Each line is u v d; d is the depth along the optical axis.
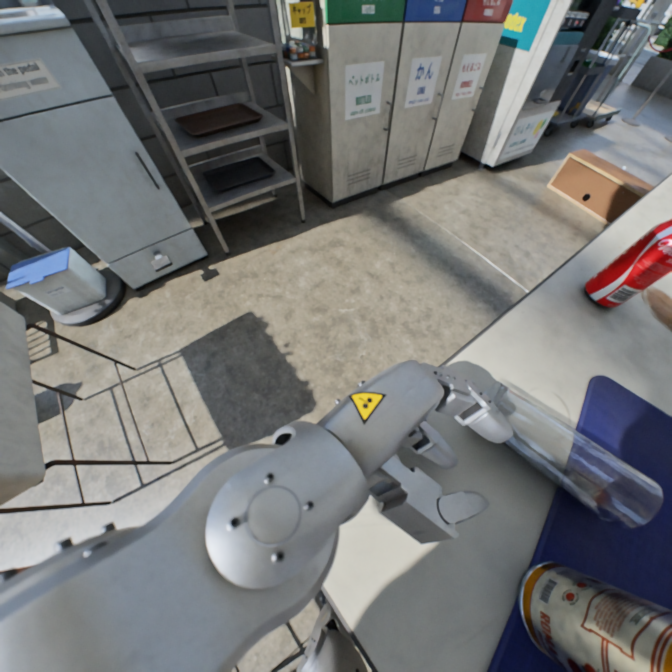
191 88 1.139
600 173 1.565
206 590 0.052
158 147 1.235
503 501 0.213
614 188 1.548
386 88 1.127
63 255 0.945
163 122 0.770
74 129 0.679
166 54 0.695
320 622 0.476
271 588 0.059
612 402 0.257
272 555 0.059
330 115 1.084
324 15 0.805
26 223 1.120
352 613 0.174
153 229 1.029
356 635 0.168
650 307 0.335
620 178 1.515
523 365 0.278
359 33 0.893
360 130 1.225
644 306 0.335
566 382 0.270
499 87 1.506
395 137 1.382
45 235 1.199
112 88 0.987
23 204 1.068
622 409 0.254
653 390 0.270
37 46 0.539
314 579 0.065
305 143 1.359
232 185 1.136
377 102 1.157
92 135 0.711
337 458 0.086
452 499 0.123
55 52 0.561
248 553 0.057
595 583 0.146
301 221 1.475
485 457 0.230
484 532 0.201
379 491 0.130
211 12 0.985
